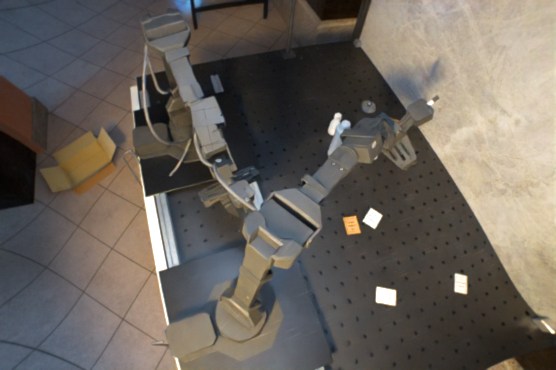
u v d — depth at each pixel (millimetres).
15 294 1536
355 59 1359
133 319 1539
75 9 2708
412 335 826
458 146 1025
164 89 1168
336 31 2335
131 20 2728
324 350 758
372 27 1277
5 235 1673
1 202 1687
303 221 485
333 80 1277
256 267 463
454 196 1059
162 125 973
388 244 950
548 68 695
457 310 868
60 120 2095
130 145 2043
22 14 2556
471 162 987
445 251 956
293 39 2742
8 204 1715
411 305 866
